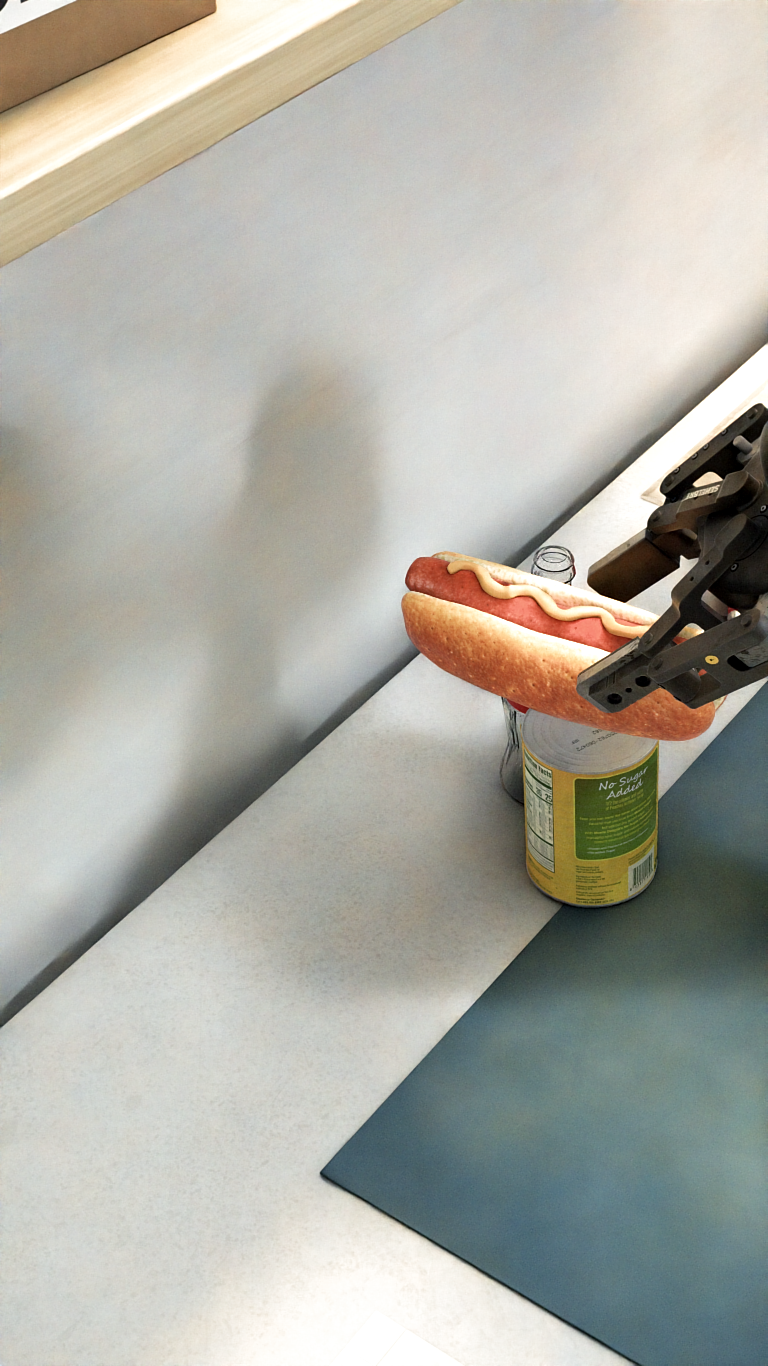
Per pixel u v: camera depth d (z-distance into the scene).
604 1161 1.051
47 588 1.050
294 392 1.166
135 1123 1.077
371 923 1.182
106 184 0.607
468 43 1.176
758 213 1.594
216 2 0.672
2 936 1.133
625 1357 0.969
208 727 1.225
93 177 0.601
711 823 1.235
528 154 1.278
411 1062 1.105
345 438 1.229
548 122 1.283
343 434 1.225
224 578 1.179
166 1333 0.983
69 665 1.090
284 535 1.214
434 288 1.247
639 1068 1.096
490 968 1.155
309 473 1.211
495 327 1.326
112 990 1.147
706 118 1.460
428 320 1.255
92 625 1.093
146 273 1.020
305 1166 1.055
